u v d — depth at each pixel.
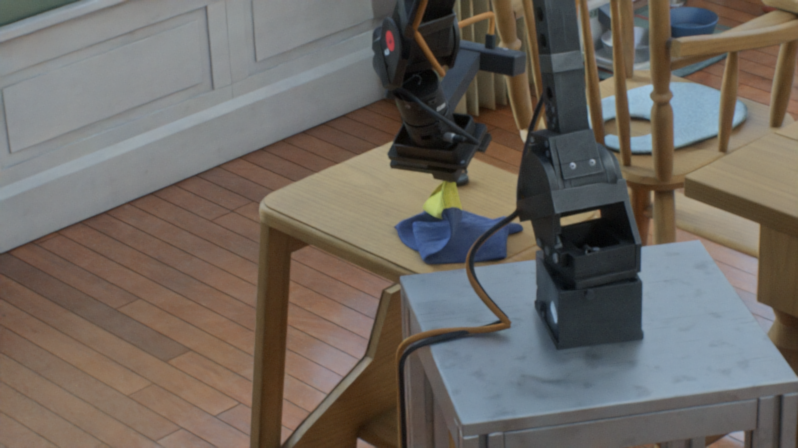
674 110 3.200
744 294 3.857
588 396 2.103
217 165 4.430
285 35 4.470
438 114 2.531
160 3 4.211
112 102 4.206
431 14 2.451
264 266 2.853
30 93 4.063
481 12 4.506
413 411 2.374
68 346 3.783
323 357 3.714
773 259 2.598
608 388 2.115
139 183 4.299
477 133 2.614
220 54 4.359
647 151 3.079
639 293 2.174
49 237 4.168
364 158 2.932
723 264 3.962
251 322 3.835
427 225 2.719
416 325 2.270
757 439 2.141
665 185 3.014
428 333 2.216
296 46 4.501
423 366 2.270
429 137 2.587
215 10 4.314
